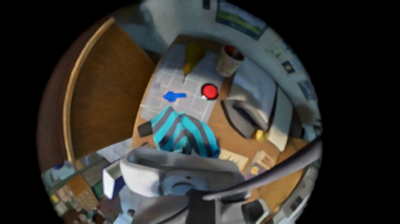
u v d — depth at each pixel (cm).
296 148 11.7
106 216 108.6
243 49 14.5
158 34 20.0
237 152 27.2
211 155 27.5
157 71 24.9
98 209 85.9
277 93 16.2
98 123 19.5
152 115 28.8
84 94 10.5
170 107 26.1
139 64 23.4
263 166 25.6
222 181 9.0
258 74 16.6
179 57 22.5
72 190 38.5
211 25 9.6
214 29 11.3
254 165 26.4
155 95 27.1
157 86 24.9
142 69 26.8
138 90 32.6
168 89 26.0
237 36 9.7
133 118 39.0
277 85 16.2
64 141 7.8
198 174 8.6
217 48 19.0
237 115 21.3
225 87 23.1
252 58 15.9
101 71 11.7
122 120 31.5
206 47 19.7
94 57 6.6
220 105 24.9
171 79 25.1
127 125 36.4
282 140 19.9
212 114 26.0
